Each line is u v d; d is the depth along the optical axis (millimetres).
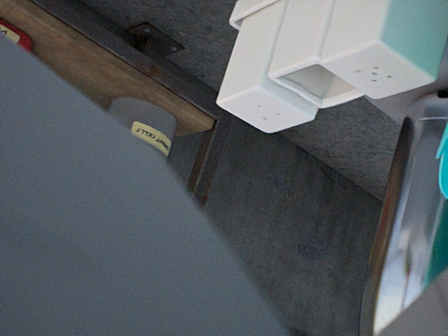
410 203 530
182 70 1866
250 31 519
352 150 2002
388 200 548
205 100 1321
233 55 523
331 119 1892
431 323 109
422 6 426
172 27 1725
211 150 1317
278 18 498
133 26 1765
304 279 2017
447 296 108
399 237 523
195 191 1288
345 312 2088
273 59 480
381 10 415
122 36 1779
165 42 1775
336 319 2066
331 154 2053
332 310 2062
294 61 461
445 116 548
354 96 472
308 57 451
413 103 599
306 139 2017
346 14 439
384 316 507
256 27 515
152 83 1269
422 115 558
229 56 1767
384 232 535
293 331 1976
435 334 107
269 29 500
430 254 510
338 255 2097
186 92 1300
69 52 1226
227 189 1905
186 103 1304
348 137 1948
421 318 111
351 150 2004
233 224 1903
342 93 481
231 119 1349
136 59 1250
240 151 1941
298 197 2036
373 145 1950
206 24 1679
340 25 439
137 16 1724
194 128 1343
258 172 1967
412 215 525
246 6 525
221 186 1895
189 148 1853
